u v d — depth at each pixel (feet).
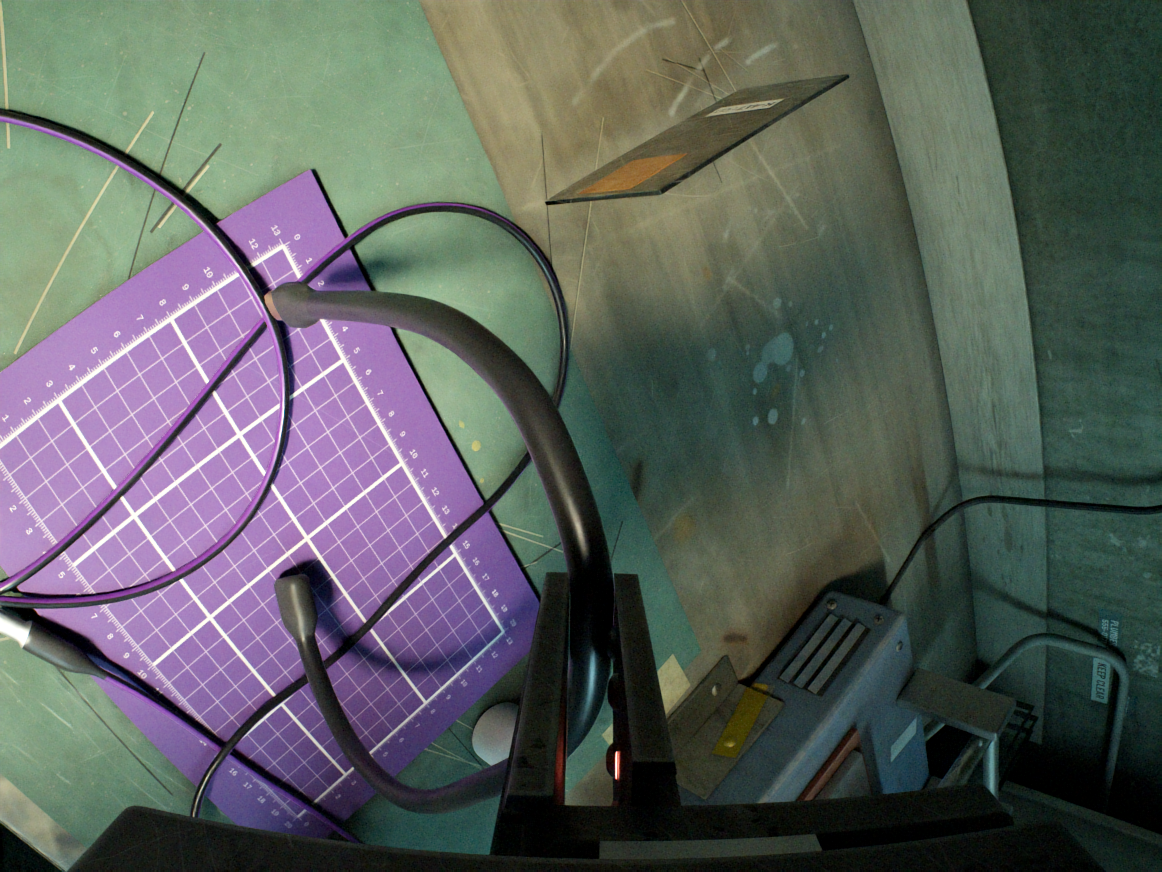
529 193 1.172
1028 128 1.552
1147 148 1.369
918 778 1.932
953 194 1.778
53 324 0.771
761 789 1.445
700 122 1.233
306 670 0.939
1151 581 1.960
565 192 1.140
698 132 1.174
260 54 0.875
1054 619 2.333
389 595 1.099
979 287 1.878
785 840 0.251
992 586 2.439
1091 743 2.499
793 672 1.653
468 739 1.242
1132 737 2.325
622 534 1.397
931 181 1.801
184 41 0.808
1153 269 1.511
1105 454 1.878
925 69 1.628
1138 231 1.491
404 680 1.133
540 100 1.157
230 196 0.889
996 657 2.612
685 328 1.426
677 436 1.452
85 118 0.751
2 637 0.761
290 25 0.891
